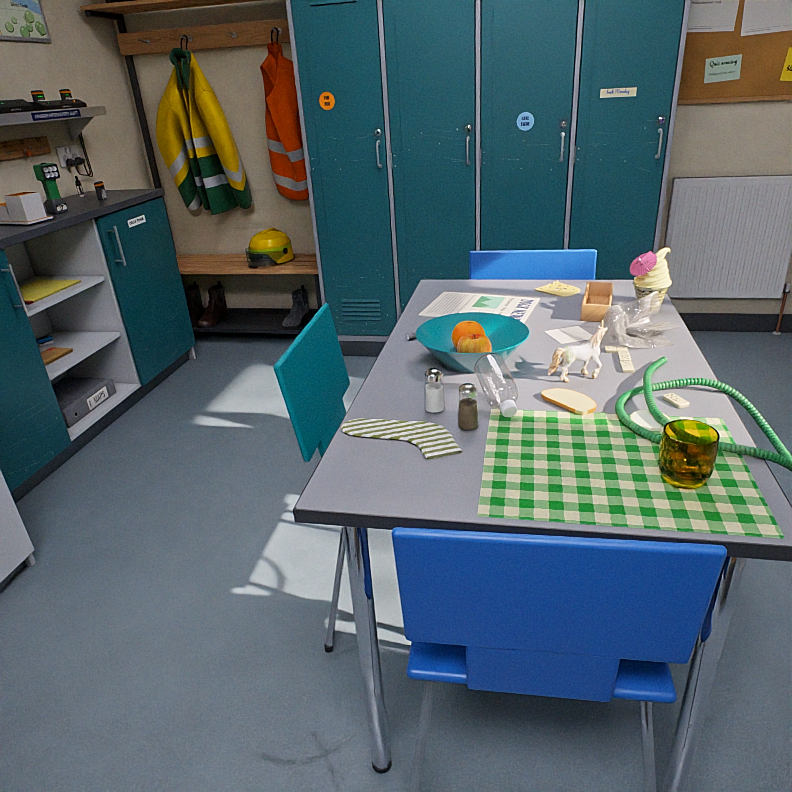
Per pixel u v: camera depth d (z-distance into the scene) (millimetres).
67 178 2928
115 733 1422
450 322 1457
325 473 1020
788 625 1587
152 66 3269
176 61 3058
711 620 958
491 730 1379
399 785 1282
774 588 1701
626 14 2372
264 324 3618
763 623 1598
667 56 2410
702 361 1322
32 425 2265
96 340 2714
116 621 1727
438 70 2583
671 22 2357
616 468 984
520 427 1116
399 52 2579
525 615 836
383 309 3128
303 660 1576
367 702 1207
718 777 1259
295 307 3574
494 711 1420
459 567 795
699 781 1254
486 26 2477
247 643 1634
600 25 2404
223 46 3110
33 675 1578
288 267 3306
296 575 1852
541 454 1032
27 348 2228
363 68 2632
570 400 1178
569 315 1614
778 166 2944
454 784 1277
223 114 3154
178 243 3716
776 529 836
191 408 2873
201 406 2886
